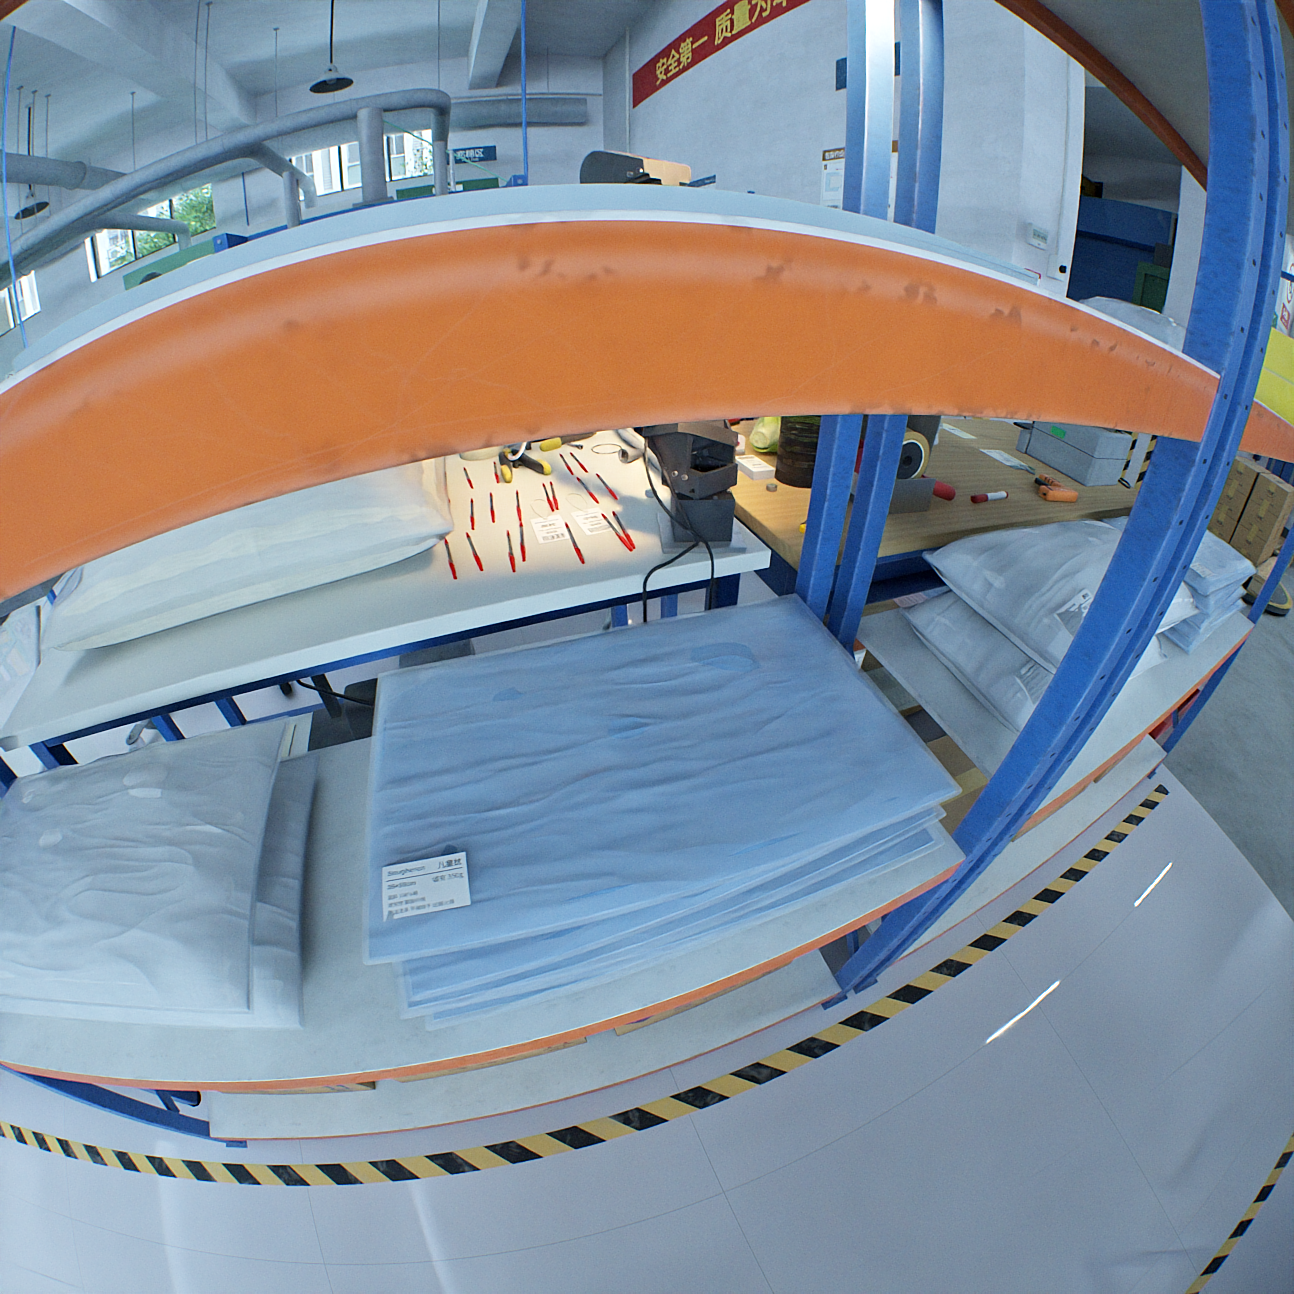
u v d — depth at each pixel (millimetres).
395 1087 712
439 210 112
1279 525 2070
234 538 595
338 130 3215
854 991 969
